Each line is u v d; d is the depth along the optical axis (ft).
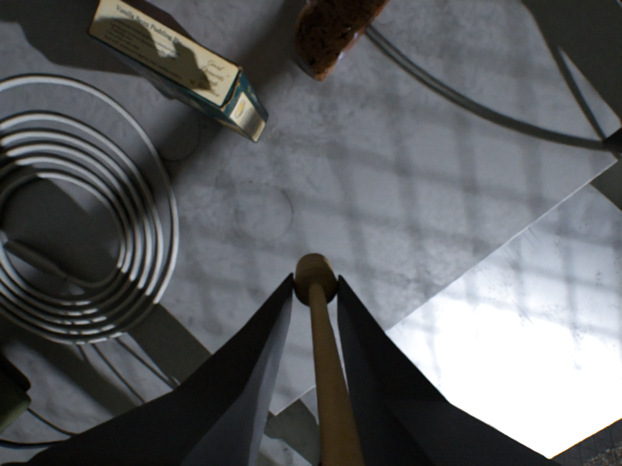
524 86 0.755
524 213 0.814
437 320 1.085
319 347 0.185
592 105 0.755
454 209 0.823
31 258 0.873
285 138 0.813
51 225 0.901
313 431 1.205
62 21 0.789
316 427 1.201
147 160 0.846
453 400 1.143
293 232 0.862
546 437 1.150
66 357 0.986
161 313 0.935
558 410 1.125
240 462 0.191
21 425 1.050
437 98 0.772
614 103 0.751
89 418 1.028
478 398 1.135
